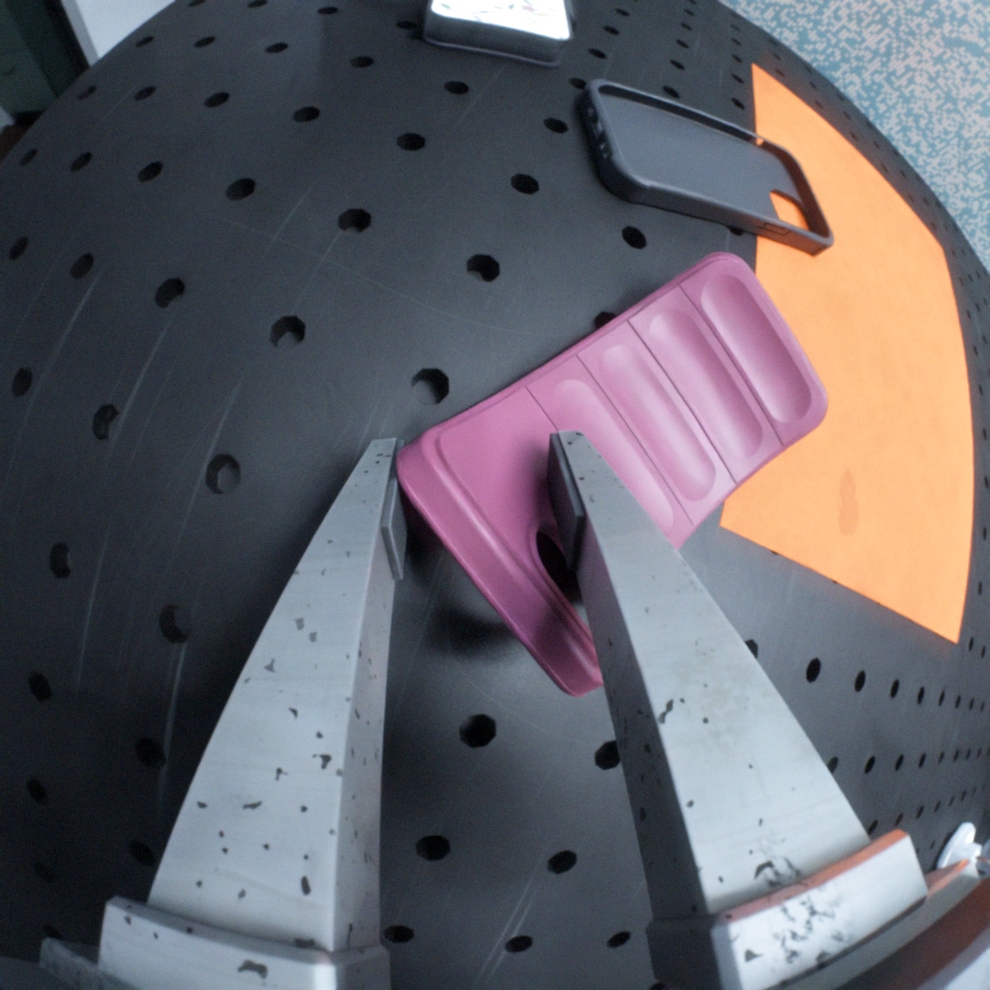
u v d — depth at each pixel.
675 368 0.148
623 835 0.143
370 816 0.055
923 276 0.260
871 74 0.250
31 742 0.090
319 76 0.141
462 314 0.146
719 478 0.150
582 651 0.098
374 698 0.069
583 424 0.139
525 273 0.154
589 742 0.143
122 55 0.112
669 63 0.201
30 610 0.098
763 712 0.052
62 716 0.096
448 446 0.099
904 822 0.200
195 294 0.123
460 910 0.124
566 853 0.145
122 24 0.244
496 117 0.160
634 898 0.141
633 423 0.145
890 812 0.194
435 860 0.125
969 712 0.234
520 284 0.153
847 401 0.196
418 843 0.132
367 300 0.139
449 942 0.121
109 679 0.105
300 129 0.137
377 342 0.138
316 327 0.134
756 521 0.169
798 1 0.216
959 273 0.306
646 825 0.053
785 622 0.170
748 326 0.141
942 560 0.219
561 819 0.138
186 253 0.123
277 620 0.066
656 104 0.177
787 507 0.175
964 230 0.348
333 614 0.067
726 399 0.149
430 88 0.154
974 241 0.347
